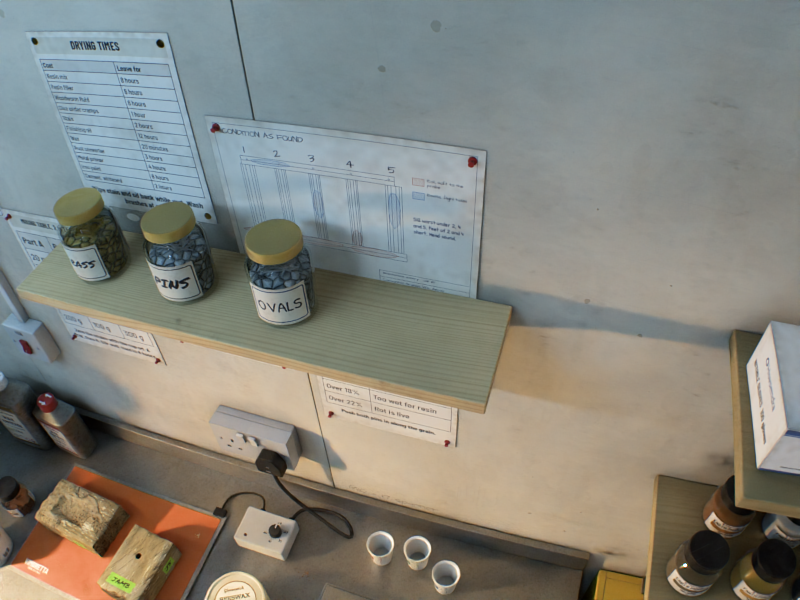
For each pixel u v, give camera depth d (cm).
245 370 96.3
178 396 110.0
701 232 55.5
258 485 122.3
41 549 110.9
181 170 69.9
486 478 97.3
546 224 60.5
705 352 65.5
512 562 109.9
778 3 39.9
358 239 69.3
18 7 59.9
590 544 103.3
